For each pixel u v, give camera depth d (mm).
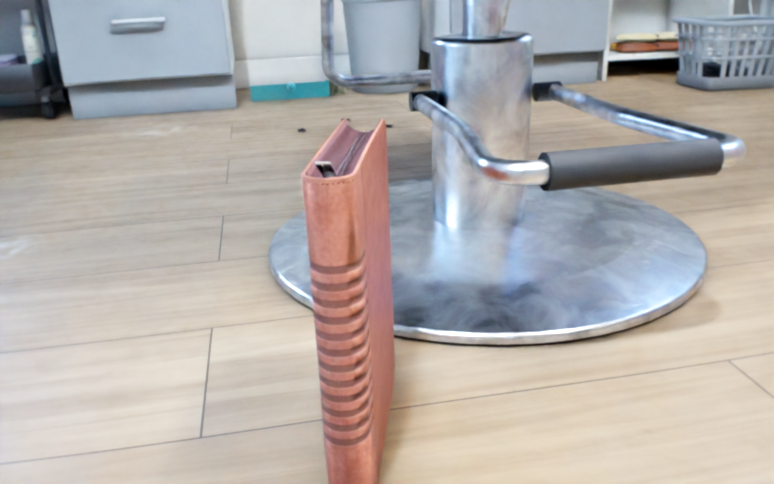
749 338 652
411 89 2157
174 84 1926
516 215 855
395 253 803
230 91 1961
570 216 890
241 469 507
